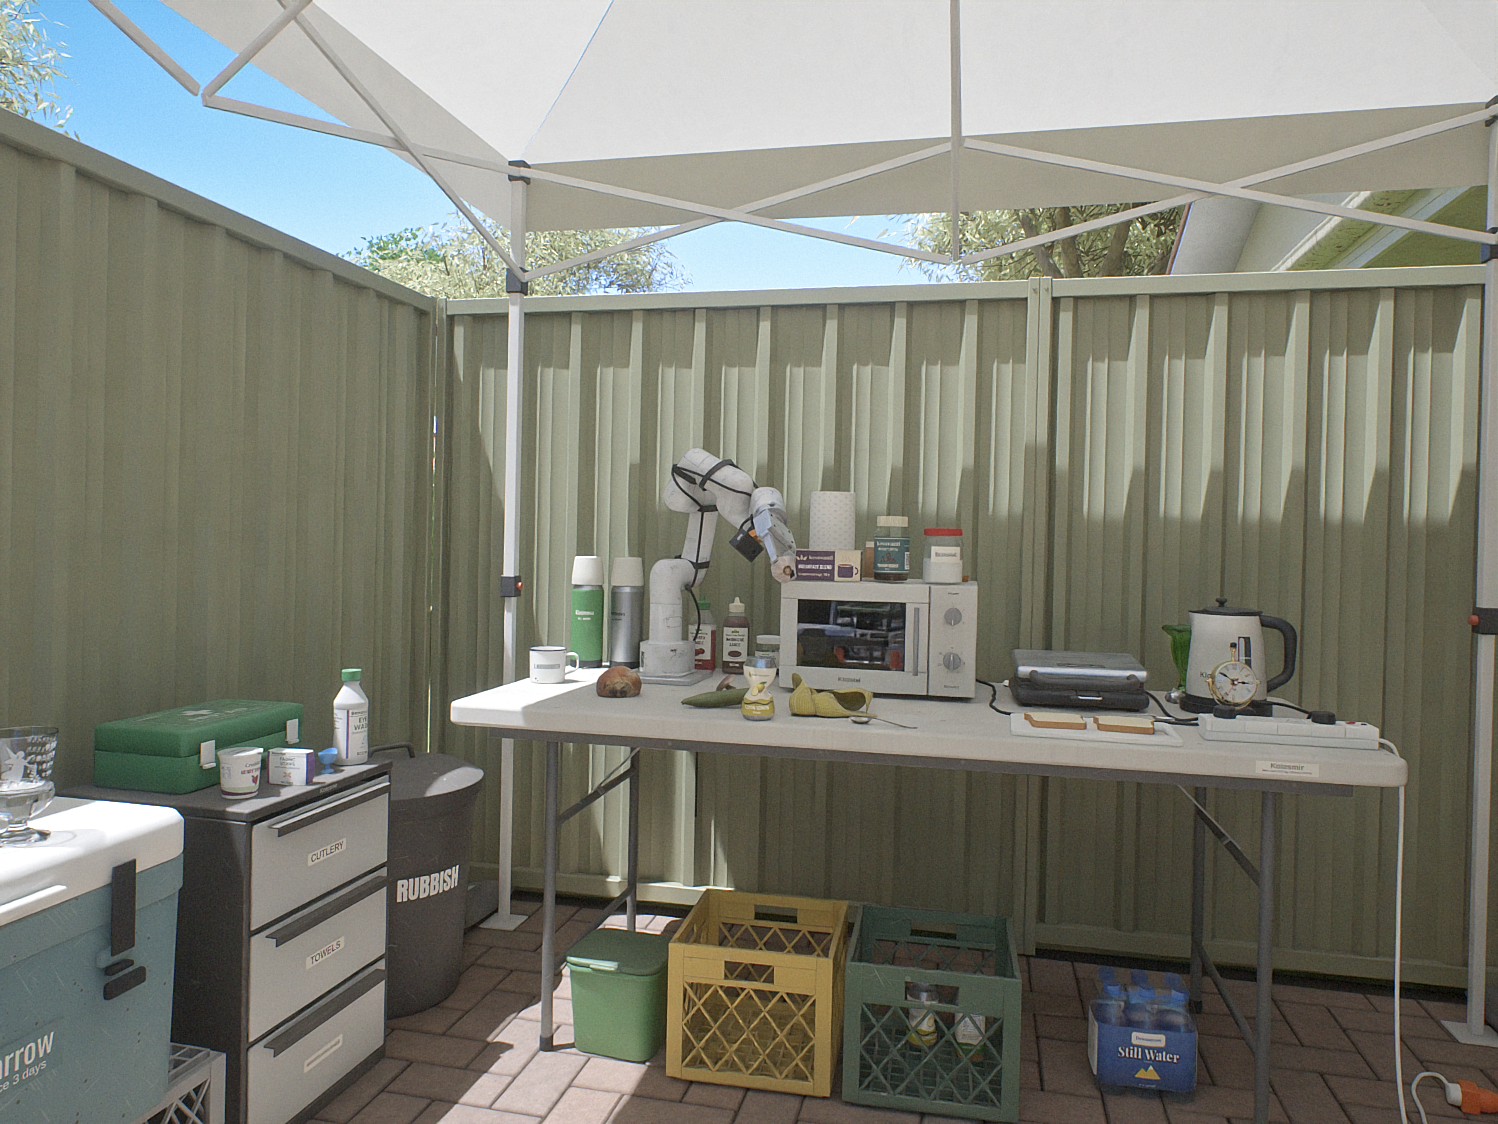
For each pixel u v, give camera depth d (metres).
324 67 2.048
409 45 2.201
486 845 3.092
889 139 2.624
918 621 2.215
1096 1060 2.038
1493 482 2.283
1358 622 2.555
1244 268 7.513
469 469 3.100
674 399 2.951
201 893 1.718
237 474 2.325
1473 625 2.315
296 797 1.812
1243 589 2.614
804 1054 2.129
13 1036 1.201
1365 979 2.574
